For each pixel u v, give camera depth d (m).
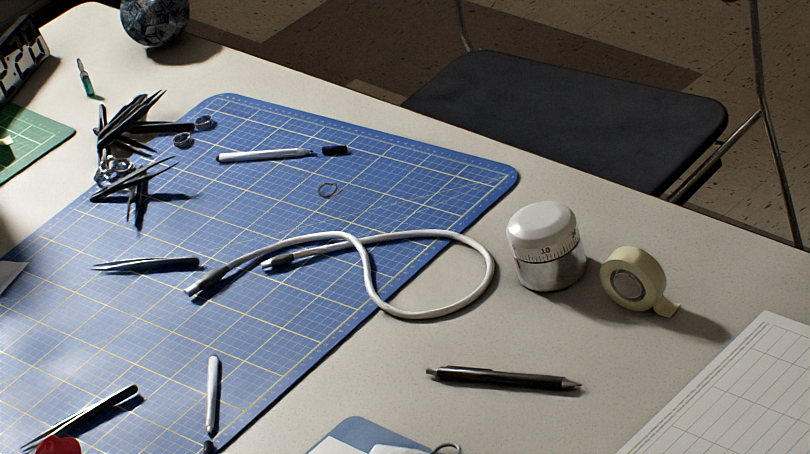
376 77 3.596
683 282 1.641
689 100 2.415
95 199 1.995
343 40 3.748
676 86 3.309
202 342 1.743
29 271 1.919
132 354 1.756
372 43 3.708
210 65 2.185
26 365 1.784
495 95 2.557
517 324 1.653
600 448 1.497
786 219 2.920
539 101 2.518
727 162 3.084
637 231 1.718
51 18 4.191
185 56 2.220
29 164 2.103
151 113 2.128
